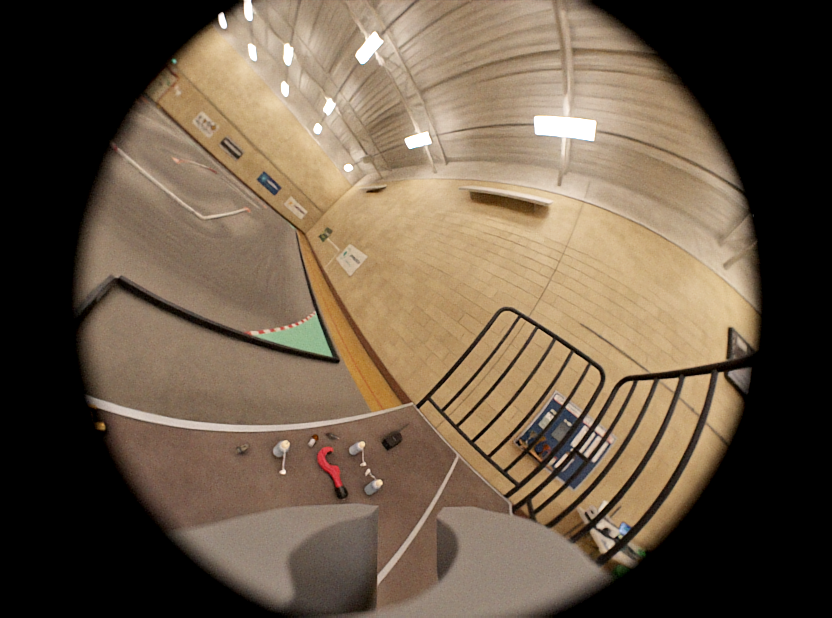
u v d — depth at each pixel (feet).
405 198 18.285
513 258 8.730
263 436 0.833
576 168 8.464
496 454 4.947
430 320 9.433
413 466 1.698
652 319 3.530
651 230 4.337
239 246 6.653
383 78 10.164
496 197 11.638
